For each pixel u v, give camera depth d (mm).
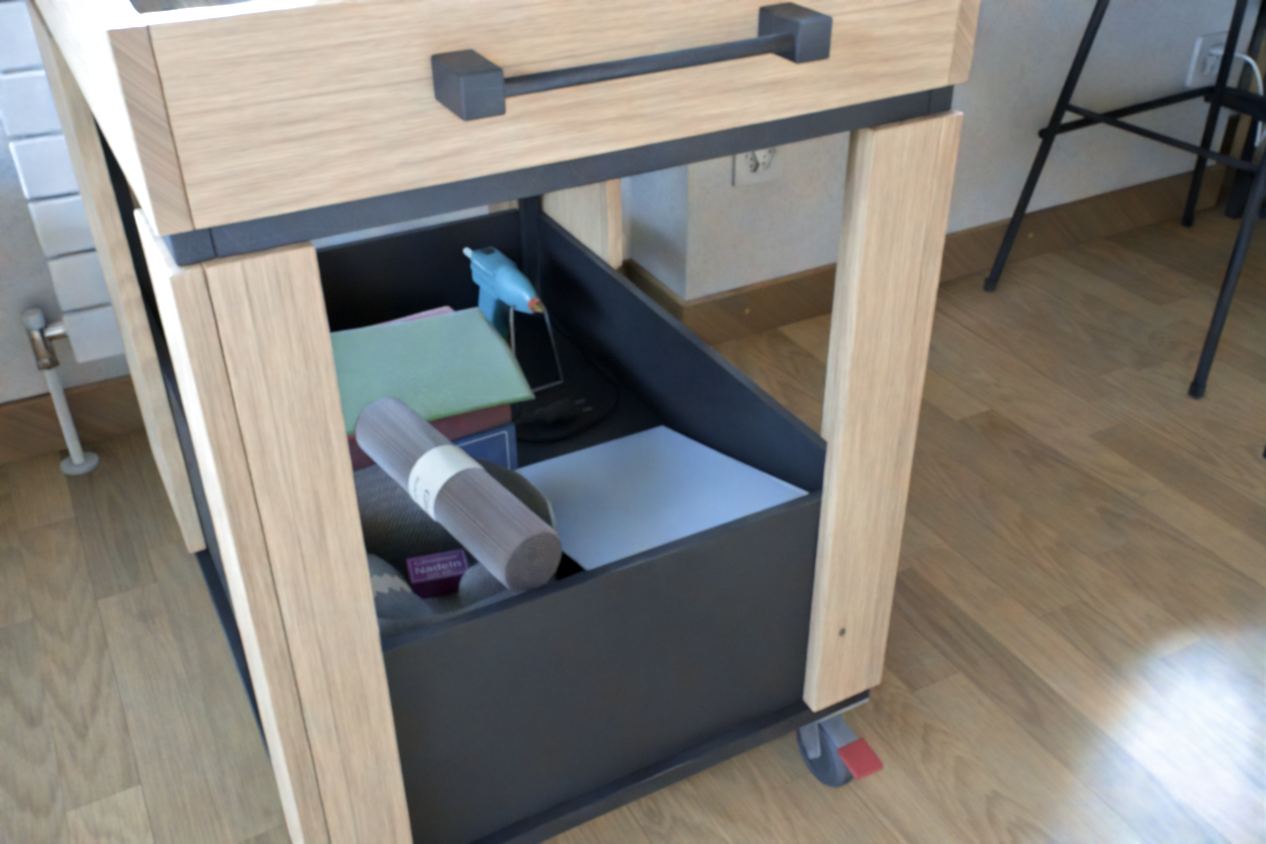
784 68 720
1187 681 1273
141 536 1493
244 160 592
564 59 648
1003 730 1215
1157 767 1176
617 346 1348
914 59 765
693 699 1005
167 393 1178
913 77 771
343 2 579
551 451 1244
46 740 1214
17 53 1336
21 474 1608
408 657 827
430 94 621
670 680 978
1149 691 1261
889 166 798
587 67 615
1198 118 2224
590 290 1374
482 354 1200
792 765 1178
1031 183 1944
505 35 625
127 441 1674
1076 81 1857
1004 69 1933
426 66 613
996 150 2013
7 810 1142
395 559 1075
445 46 613
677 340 1210
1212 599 1383
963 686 1267
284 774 824
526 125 655
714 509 1030
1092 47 2005
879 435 927
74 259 1468
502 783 938
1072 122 1945
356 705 799
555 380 1367
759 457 1122
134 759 1191
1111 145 2145
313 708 783
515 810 962
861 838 1105
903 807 1135
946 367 1835
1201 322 1952
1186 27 2091
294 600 734
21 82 1351
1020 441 1661
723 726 1043
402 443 968
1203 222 2291
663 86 685
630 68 625
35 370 1600
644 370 1300
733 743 1040
